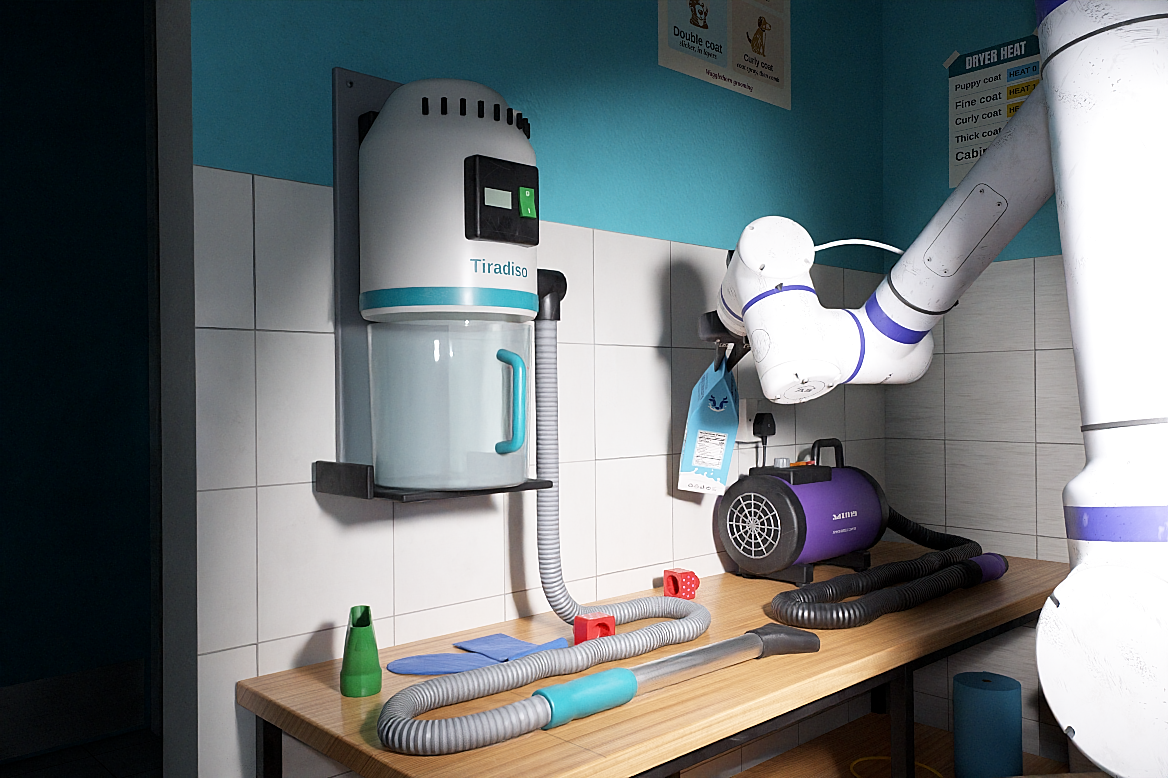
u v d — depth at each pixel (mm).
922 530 2018
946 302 1127
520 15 1487
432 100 1125
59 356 2410
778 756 1917
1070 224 743
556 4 1539
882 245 1211
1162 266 686
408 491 1116
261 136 1193
